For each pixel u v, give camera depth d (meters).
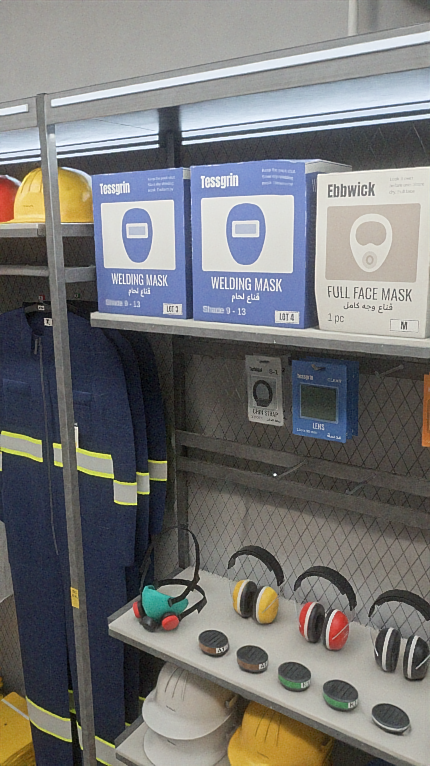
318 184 1.094
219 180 1.202
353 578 1.635
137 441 1.682
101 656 1.847
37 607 1.978
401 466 1.501
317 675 1.436
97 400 1.652
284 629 1.603
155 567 2.036
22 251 2.092
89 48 1.859
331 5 1.449
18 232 1.394
